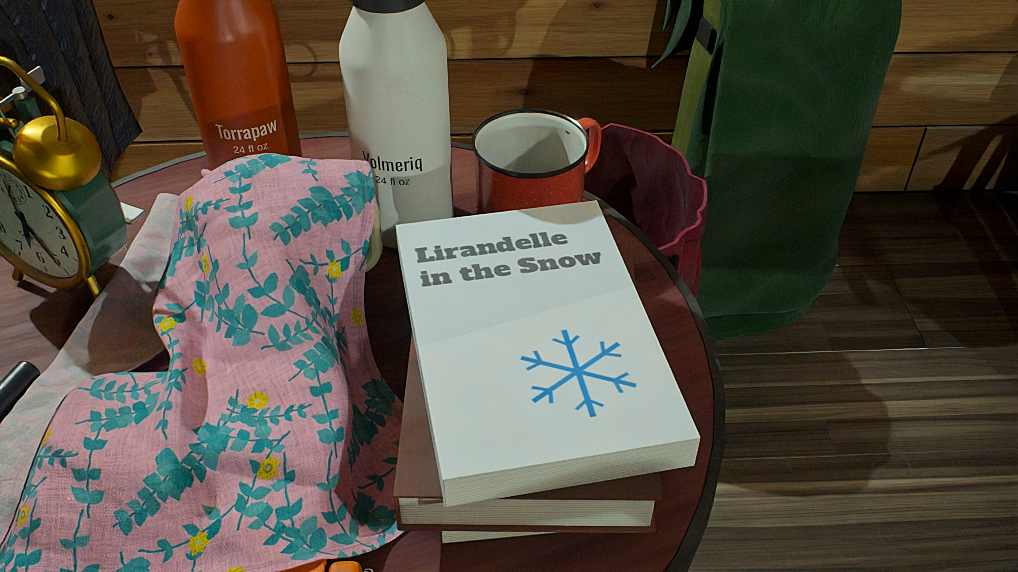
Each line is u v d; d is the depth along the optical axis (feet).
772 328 4.789
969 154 5.470
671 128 5.273
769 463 4.202
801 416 4.396
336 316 2.048
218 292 1.925
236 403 1.847
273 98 2.313
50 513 1.713
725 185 4.193
